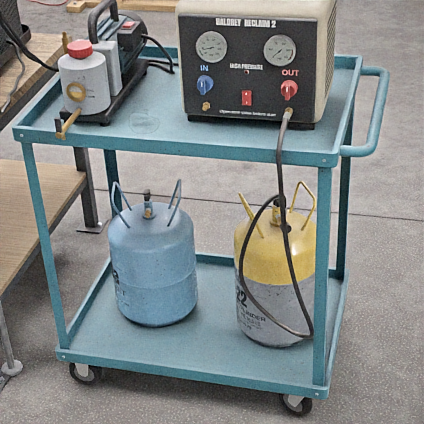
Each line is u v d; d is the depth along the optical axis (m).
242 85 1.919
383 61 4.230
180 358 2.355
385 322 2.625
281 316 2.283
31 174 2.051
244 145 1.848
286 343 2.339
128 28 2.085
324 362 2.164
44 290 2.843
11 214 2.788
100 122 2.018
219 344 2.394
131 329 2.467
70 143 1.955
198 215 3.172
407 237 2.989
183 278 2.388
